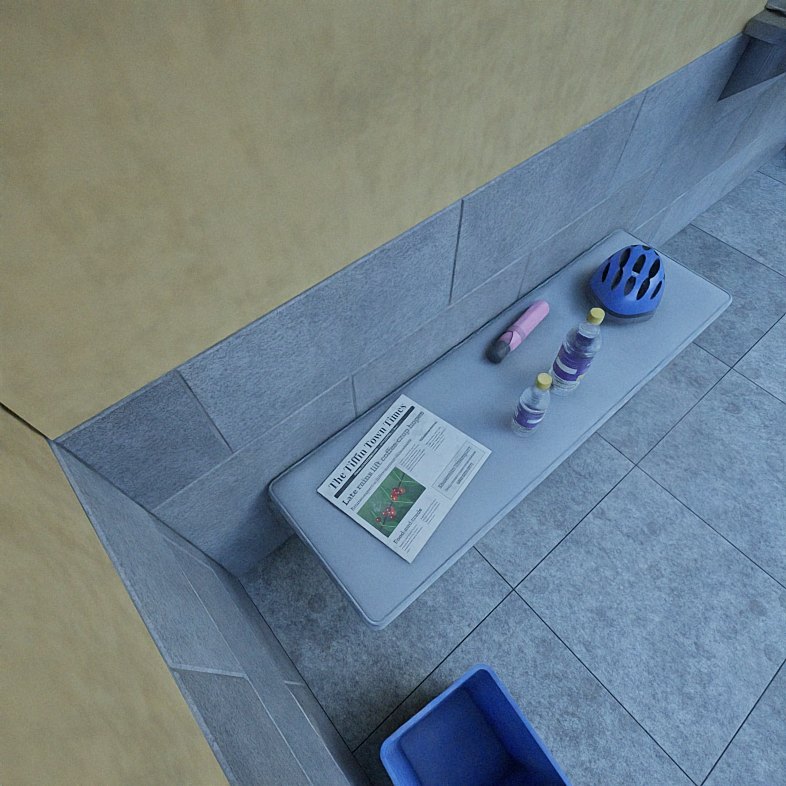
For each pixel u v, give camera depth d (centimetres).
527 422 114.2
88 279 56.6
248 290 74.1
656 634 136.8
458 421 123.6
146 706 43.2
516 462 117.0
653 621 138.5
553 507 156.2
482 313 136.5
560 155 108.0
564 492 158.7
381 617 101.0
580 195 128.4
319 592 143.6
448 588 143.8
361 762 122.5
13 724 27.6
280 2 50.8
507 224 112.7
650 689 129.9
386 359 116.9
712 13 112.4
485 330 139.3
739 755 122.3
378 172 75.8
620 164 132.2
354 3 56.0
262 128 58.6
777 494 157.5
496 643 136.1
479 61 74.6
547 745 123.9
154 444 82.0
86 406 68.3
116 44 44.1
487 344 135.9
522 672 132.3
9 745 26.3
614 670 132.3
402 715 127.6
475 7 67.5
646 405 175.4
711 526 152.4
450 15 65.7
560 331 138.0
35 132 44.4
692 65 121.8
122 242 56.4
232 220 64.2
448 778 120.3
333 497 112.6
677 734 124.7
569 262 155.6
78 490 64.8
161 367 72.7
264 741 65.3
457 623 138.8
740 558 147.2
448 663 133.7
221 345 77.2
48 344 58.6
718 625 137.8
